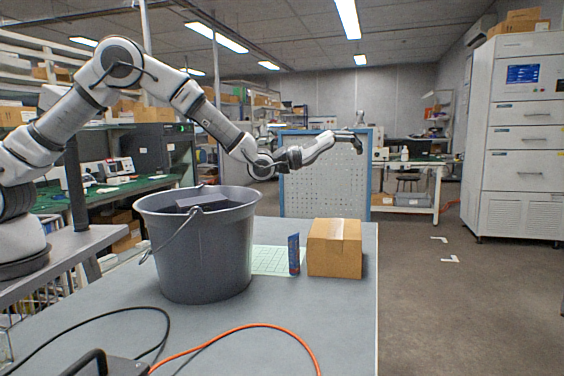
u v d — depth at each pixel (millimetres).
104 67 670
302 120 11547
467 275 2578
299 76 11277
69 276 1165
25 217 788
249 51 7869
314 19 5774
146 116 3272
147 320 702
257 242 1161
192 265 728
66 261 834
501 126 2958
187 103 731
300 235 1224
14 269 728
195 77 11952
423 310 2113
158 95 714
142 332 661
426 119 9839
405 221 4035
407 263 2826
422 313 2080
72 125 716
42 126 701
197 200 835
